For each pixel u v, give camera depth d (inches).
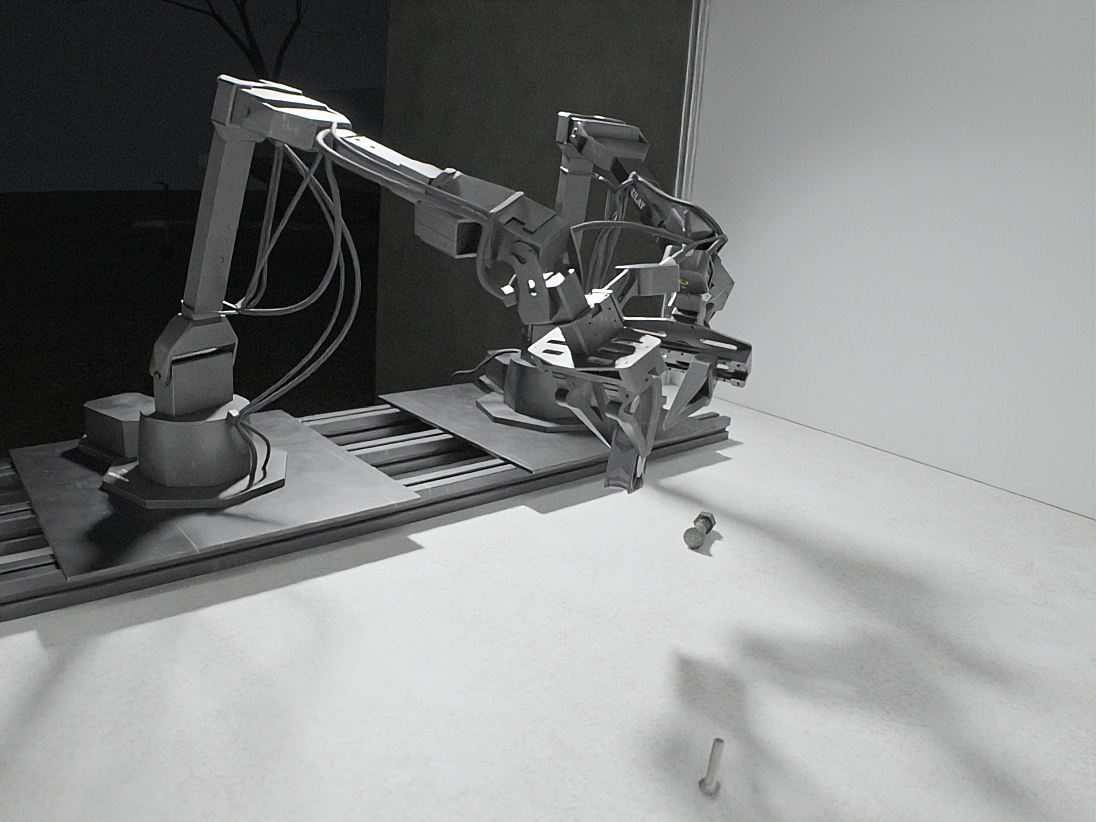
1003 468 47.56
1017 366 46.13
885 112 49.96
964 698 26.36
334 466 38.35
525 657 27.61
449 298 130.80
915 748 23.71
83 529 29.46
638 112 95.28
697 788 21.78
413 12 128.81
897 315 51.62
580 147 41.00
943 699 26.30
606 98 98.90
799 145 55.08
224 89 28.08
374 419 47.48
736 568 35.36
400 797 20.59
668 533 38.46
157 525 30.54
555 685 26.16
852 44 50.78
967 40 45.06
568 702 25.32
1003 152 44.76
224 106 28.25
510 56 111.66
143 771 20.15
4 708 21.51
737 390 62.16
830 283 54.97
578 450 43.44
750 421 58.05
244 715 23.08
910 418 51.91
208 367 34.61
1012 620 31.84
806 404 57.77
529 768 22.18
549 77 106.18
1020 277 45.23
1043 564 37.37
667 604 31.89
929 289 49.71
